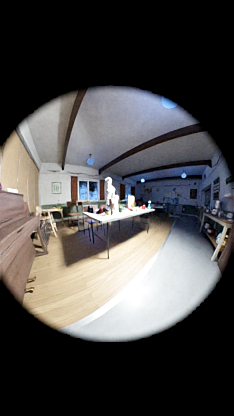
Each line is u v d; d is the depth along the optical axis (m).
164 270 0.747
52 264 0.837
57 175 2.854
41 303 0.295
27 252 0.650
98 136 1.556
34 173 1.757
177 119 0.626
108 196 1.149
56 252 1.128
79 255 1.148
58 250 1.196
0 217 0.295
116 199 1.550
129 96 0.456
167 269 0.749
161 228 2.294
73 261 0.989
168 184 5.298
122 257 1.134
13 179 0.739
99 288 0.607
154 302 0.393
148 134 1.335
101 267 0.925
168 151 1.827
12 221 0.469
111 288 0.611
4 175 0.491
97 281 0.697
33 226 0.672
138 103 0.564
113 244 1.542
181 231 1.866
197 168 2.136
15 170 0.747
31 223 0.630
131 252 1.251
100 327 0.232
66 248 1.299
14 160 0.641
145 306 0.378
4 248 0.181
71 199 3.482
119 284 0.658
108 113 0.844
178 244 1.260
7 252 0.194
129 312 0.349
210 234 0.949
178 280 0.535
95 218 0.908
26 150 0.947
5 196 0.362
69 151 2.072
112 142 1.843
